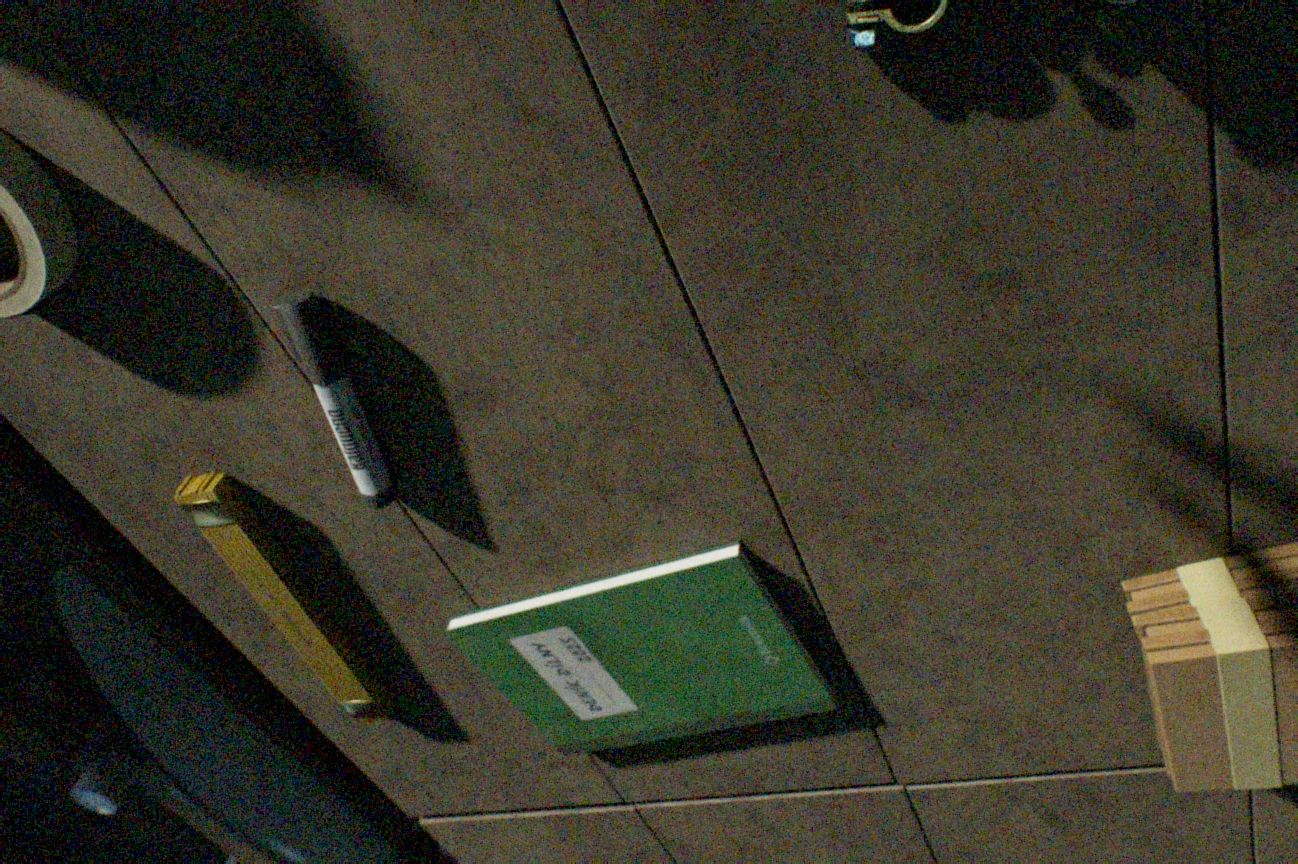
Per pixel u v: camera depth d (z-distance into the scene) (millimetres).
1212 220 350
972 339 400
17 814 2998
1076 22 314
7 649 1974
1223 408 407
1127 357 393
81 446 543
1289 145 329
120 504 572
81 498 1869
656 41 341
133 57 379
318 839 2102
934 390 420
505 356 448
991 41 322
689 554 515
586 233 398
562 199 389
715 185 374
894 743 600
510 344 442
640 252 399
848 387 426
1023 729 569
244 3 357
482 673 626
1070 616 499
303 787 2085
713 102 352
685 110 356
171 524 577
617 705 602
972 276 381
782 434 450
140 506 570
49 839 3094
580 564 536
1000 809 631
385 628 611
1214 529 445
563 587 551
